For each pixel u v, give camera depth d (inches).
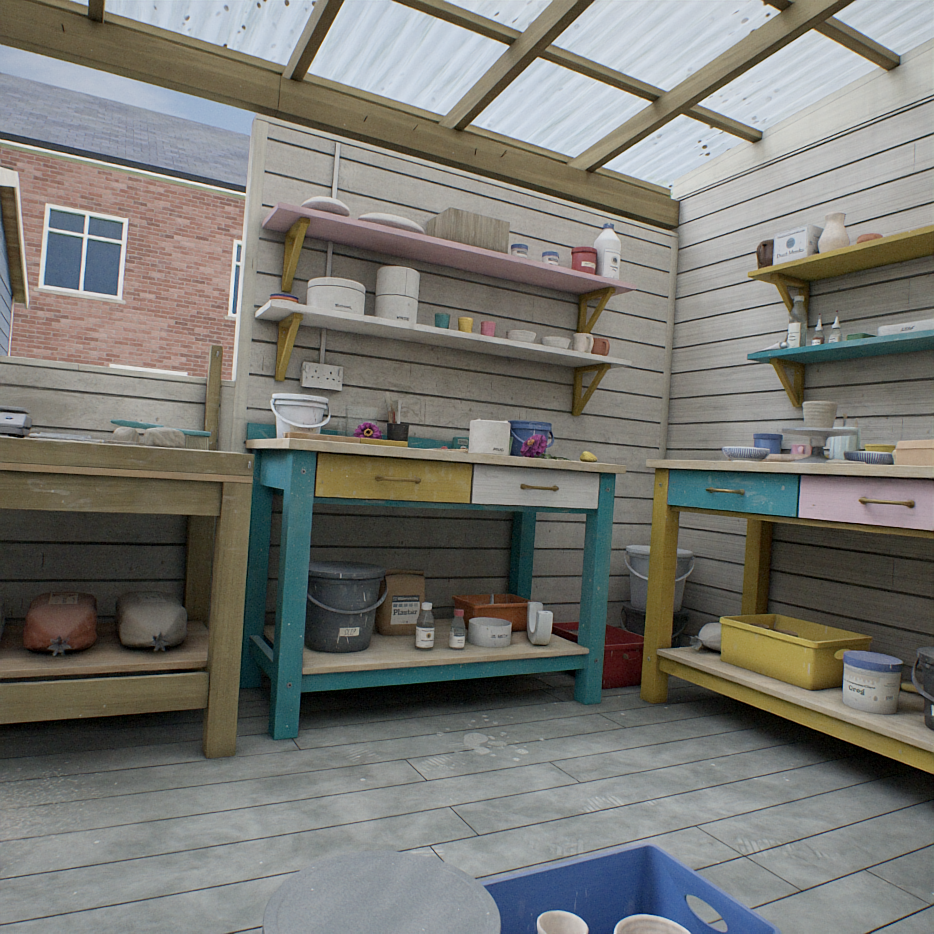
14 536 86.21
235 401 98.12
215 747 73.12
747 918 40.90
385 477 83.17
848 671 79.13
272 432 99.78
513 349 110.59
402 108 114.73
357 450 81.70
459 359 114.08
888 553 96.03
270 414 100.42
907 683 90.20
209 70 95.55
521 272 112.94
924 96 95.03
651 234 132.11
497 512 117.94
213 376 95.12
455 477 88.94
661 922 43.78
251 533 96.33
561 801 68.79
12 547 86.13
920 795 74.56
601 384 127.37
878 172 100.45
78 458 66.79
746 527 117.27
